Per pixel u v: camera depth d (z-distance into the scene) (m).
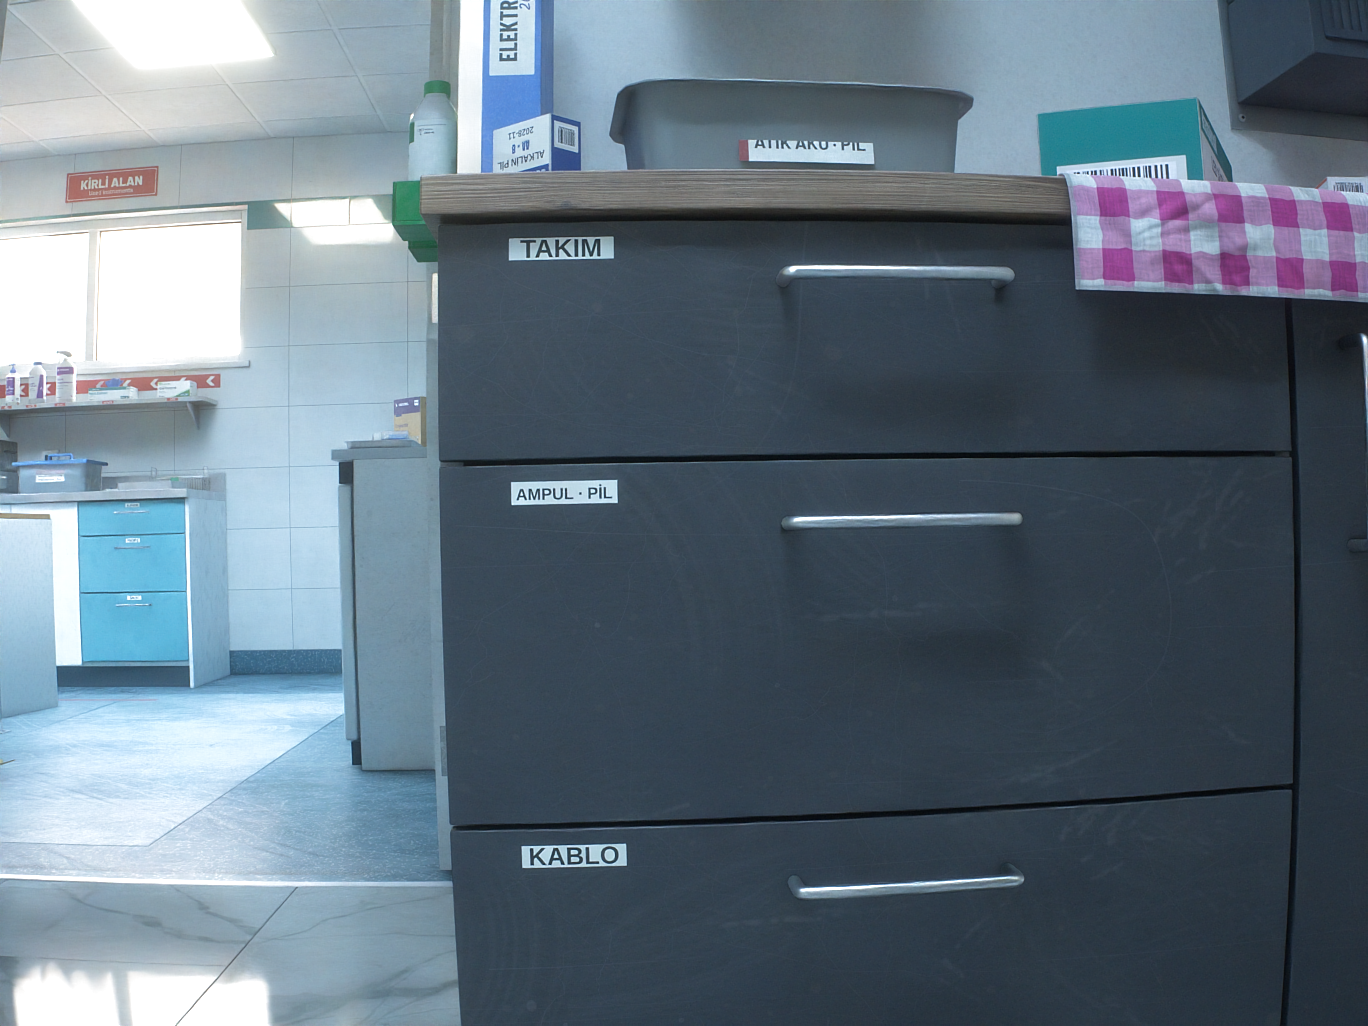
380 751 3.838
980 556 1.014
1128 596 1.023
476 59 1.426
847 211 0.999
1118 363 1.022
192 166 6.668
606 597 0.993
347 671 3.847
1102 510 1.021
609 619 0.994
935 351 1.011
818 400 1.004
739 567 1.001
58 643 6.012
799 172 0.990
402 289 6.759
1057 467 1.018
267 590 6.715
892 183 0.996
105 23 4.849
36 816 3.078
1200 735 1.029
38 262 6.732
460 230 0.984
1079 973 1.023
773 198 0.989
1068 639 1.020
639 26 1.441
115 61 5.342
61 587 6.012
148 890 2.435
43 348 6.739
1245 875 1.033
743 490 1.001
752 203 0.988
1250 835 1.033
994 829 1.016
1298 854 1.037
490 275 0.986
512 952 0.989
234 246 6.818
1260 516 1.032
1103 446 1.021
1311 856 1.037
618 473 0.994
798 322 1.003
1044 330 1.017
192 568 6.101
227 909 2.326
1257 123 1.492
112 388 6.419
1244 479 1.030
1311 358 1.035
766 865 1.003
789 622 1.004
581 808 0.993
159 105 5.998
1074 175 1.005
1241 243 1.005
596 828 0.994
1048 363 1.018
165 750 4.181
